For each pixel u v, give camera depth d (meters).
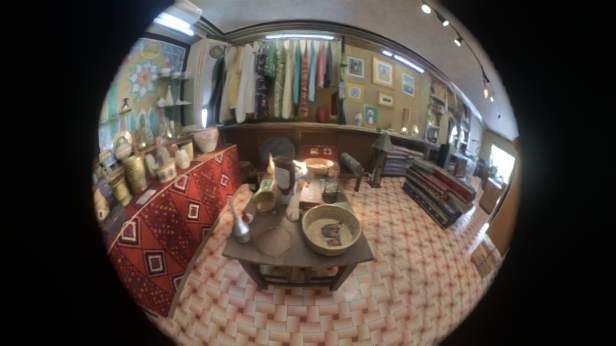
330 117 2.244
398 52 1.368
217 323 0.261
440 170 1.306
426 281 0.477
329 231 0.491
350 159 1.715
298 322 0.410
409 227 1.092
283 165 0.559
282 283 0.577
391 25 0.794
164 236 0.402
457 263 0.432
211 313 0.312
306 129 1.929
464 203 0.754
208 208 0.957
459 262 0.424
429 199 1.235
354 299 0.542
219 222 1.114
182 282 0.393
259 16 0.906
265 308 0.476
